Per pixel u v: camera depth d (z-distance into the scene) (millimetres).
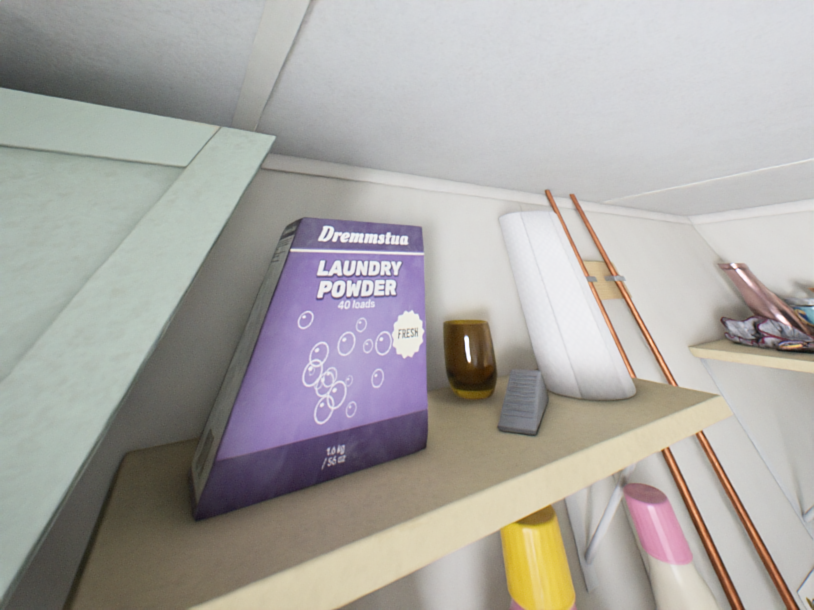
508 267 596
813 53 326
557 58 325
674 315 714
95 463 246
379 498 193
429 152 554
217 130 263
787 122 472
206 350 322
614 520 370
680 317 718
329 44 300
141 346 149
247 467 199
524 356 474
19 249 159
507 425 278
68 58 311
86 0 249
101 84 351
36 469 114
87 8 256
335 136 487
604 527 330
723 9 270
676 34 296
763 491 484
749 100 411
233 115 421
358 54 313
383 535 166
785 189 845
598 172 678
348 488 203
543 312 423
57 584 206
